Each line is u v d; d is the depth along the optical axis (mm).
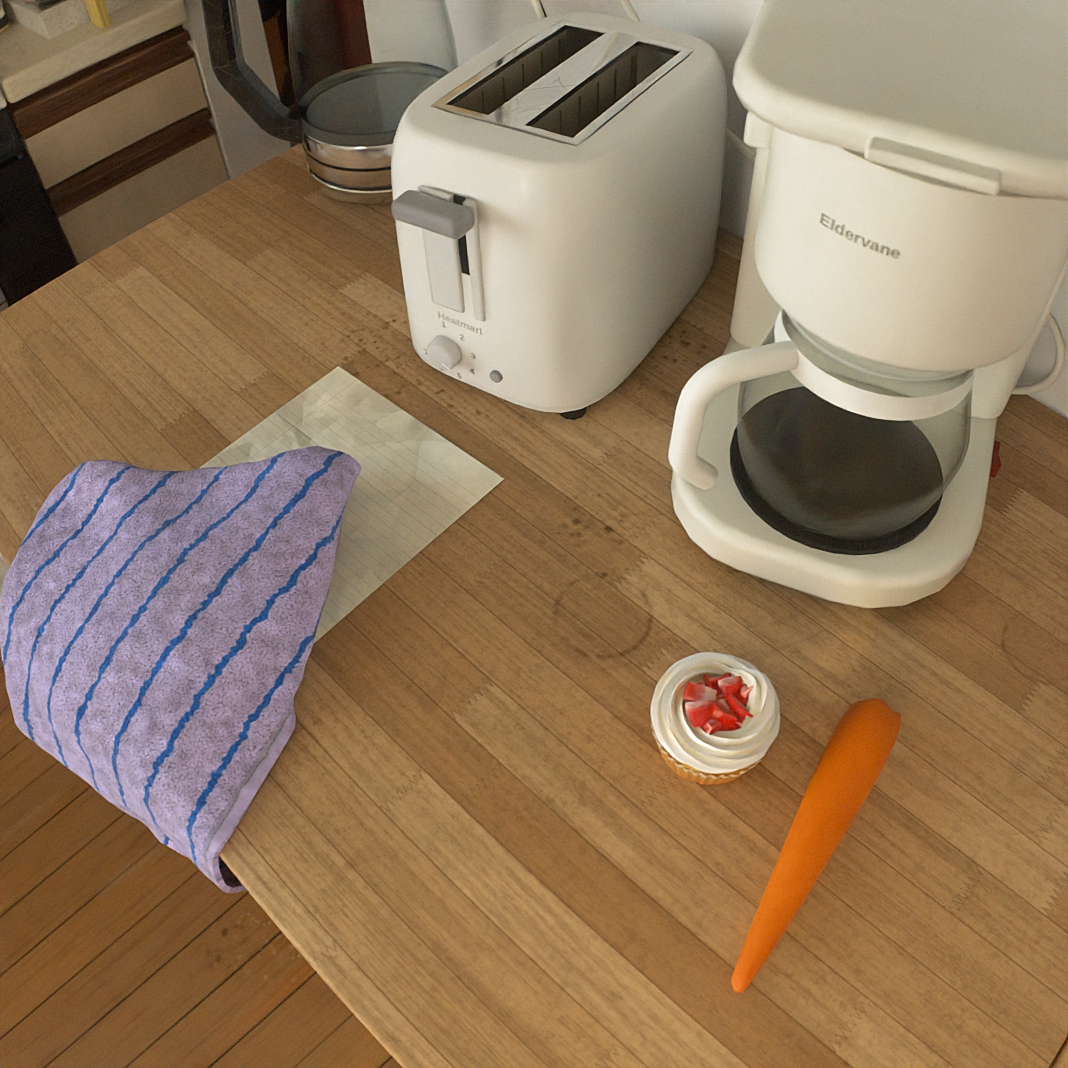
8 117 1094
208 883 1315
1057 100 319
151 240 780
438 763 478
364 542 565
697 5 633
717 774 440
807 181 351
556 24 600
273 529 525
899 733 478
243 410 641
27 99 1120
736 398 576
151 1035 1172
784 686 499
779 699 494
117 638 485
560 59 617
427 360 643
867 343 378
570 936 421
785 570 510
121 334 701
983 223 317
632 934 420
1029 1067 368
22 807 1385
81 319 716
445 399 641
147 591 498
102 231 1317
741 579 543
